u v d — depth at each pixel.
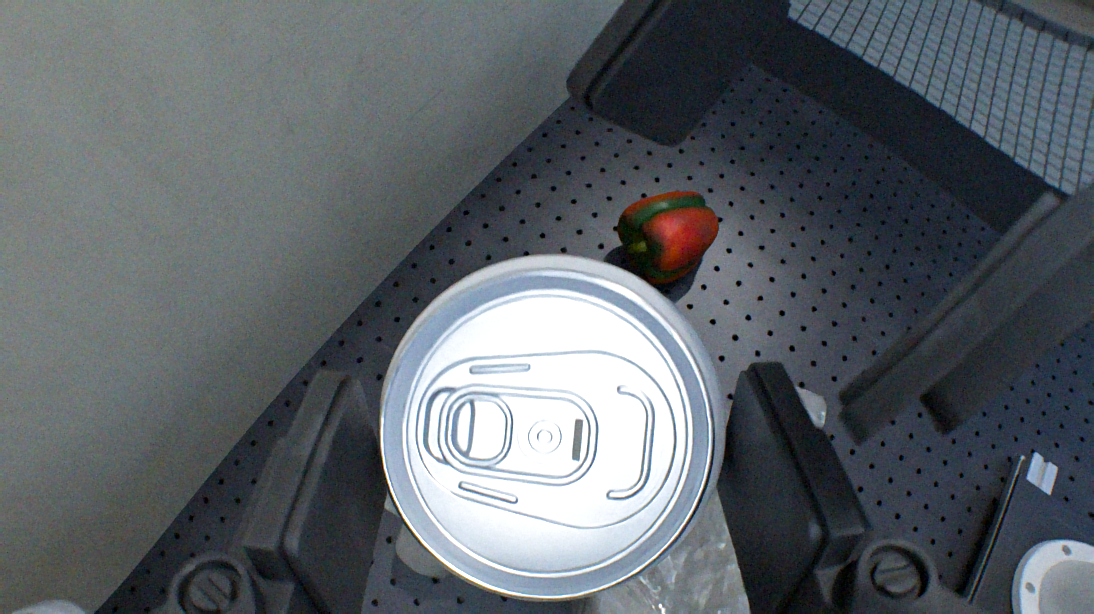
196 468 0.582
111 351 0.395
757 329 0.517
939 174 1.554
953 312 0.054
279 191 0.493
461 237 0.557
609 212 0.569
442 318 0.092
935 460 0.458
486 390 0.090
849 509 0.066
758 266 0.544
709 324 0.519
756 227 0.563
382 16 0.474
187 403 0.519
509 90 0.751
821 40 1.796
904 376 0.057
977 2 2.011
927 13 1.943
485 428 0.091
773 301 0.529
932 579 0.056
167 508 0.560
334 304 0.680
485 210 0.570
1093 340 0.505
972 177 1.556
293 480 0.072
